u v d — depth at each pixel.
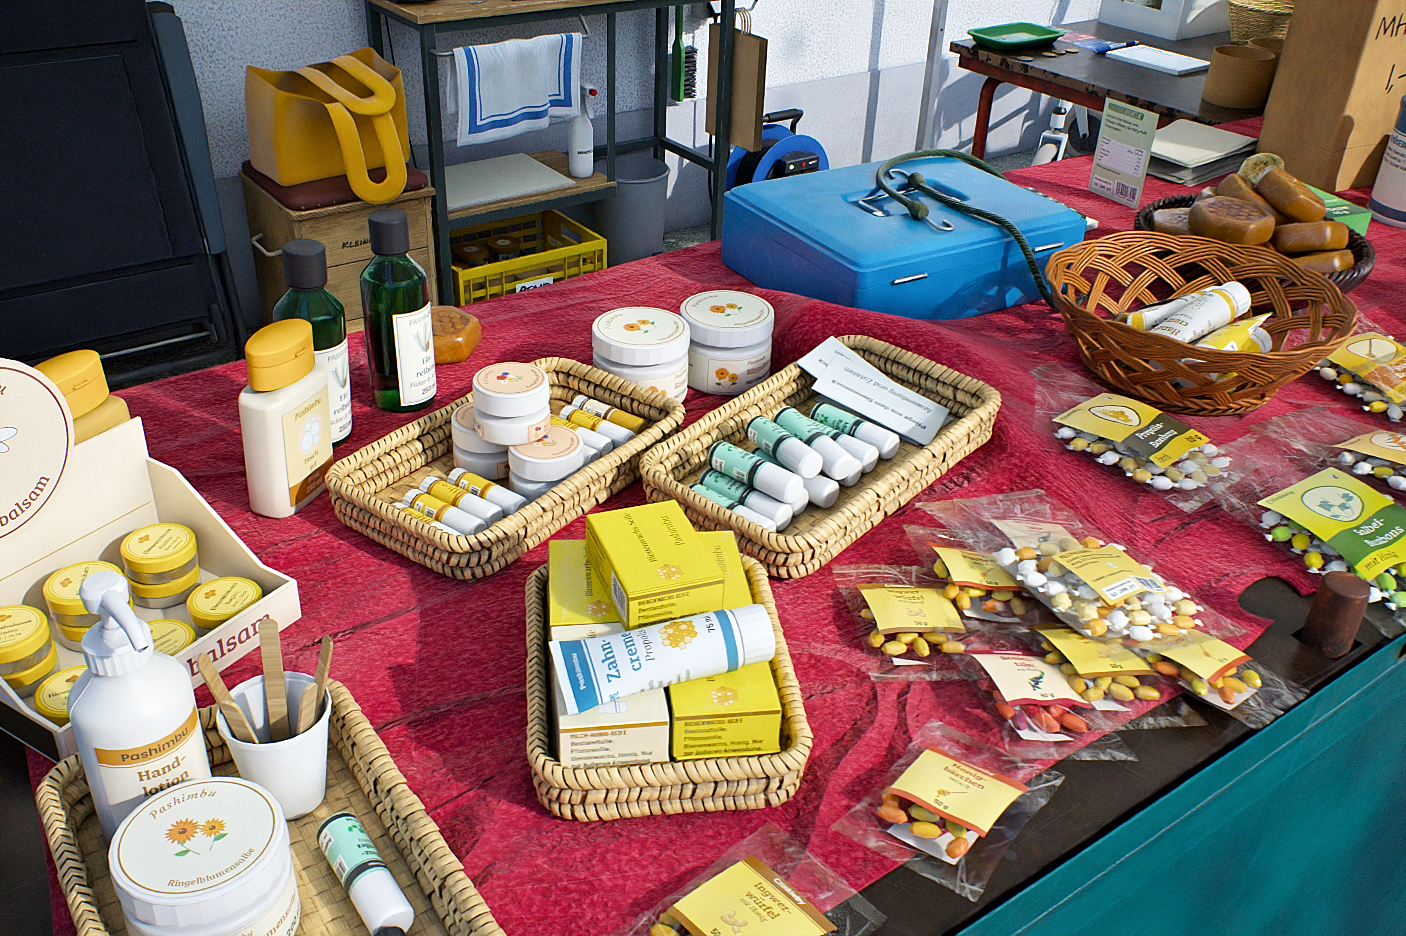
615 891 0.665
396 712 0.772
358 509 0.908
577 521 0.954
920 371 1.066
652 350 1.059
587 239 3.186
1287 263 1.220
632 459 0.979
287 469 0.922
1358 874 1.111
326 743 0.685
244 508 0.952
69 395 0.840
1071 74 2.152
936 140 4.154
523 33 3.122
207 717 0.705
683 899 0.643
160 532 0.847
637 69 3.364
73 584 0.795
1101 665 0.802
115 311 2.500
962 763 0.743
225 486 0.976
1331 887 1.073
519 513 0.886
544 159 3.202
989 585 0.873
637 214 3.293
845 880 0.676
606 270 1.357
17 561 0.797
